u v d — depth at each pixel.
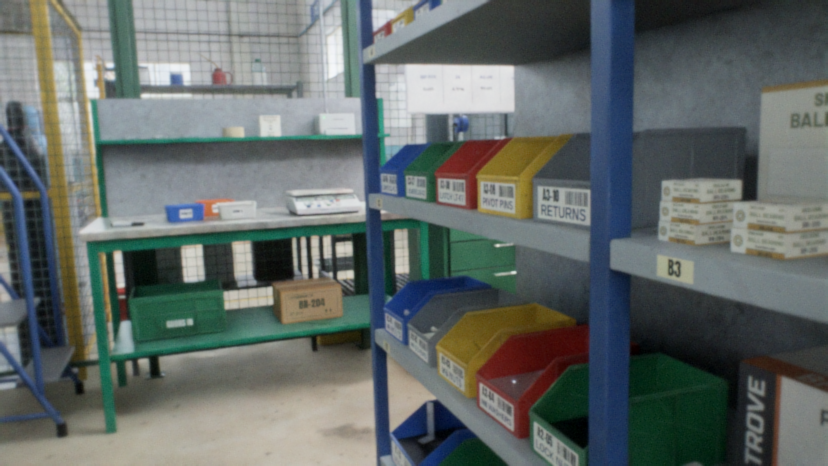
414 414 1.748
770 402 0.751
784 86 0.746
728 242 0.682
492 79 3.812
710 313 1.164
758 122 1.036
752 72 1.039
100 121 3.101
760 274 0.546
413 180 1.400
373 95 1.632
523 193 0.968
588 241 0.775
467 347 1.369
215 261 3.578
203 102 3.252
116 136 3.133
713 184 0.660
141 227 2.644
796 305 0.516
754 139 1.045
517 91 1.748
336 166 3.530
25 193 3.170
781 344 1.029
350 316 3.178
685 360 1.232
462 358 1.368
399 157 1.643
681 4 1.029
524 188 0.967
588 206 0.809
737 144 0.862
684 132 0.826
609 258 0.741
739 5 1.051
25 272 2.537
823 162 0.707
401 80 9.723
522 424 1.038
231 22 16.143
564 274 1.603
